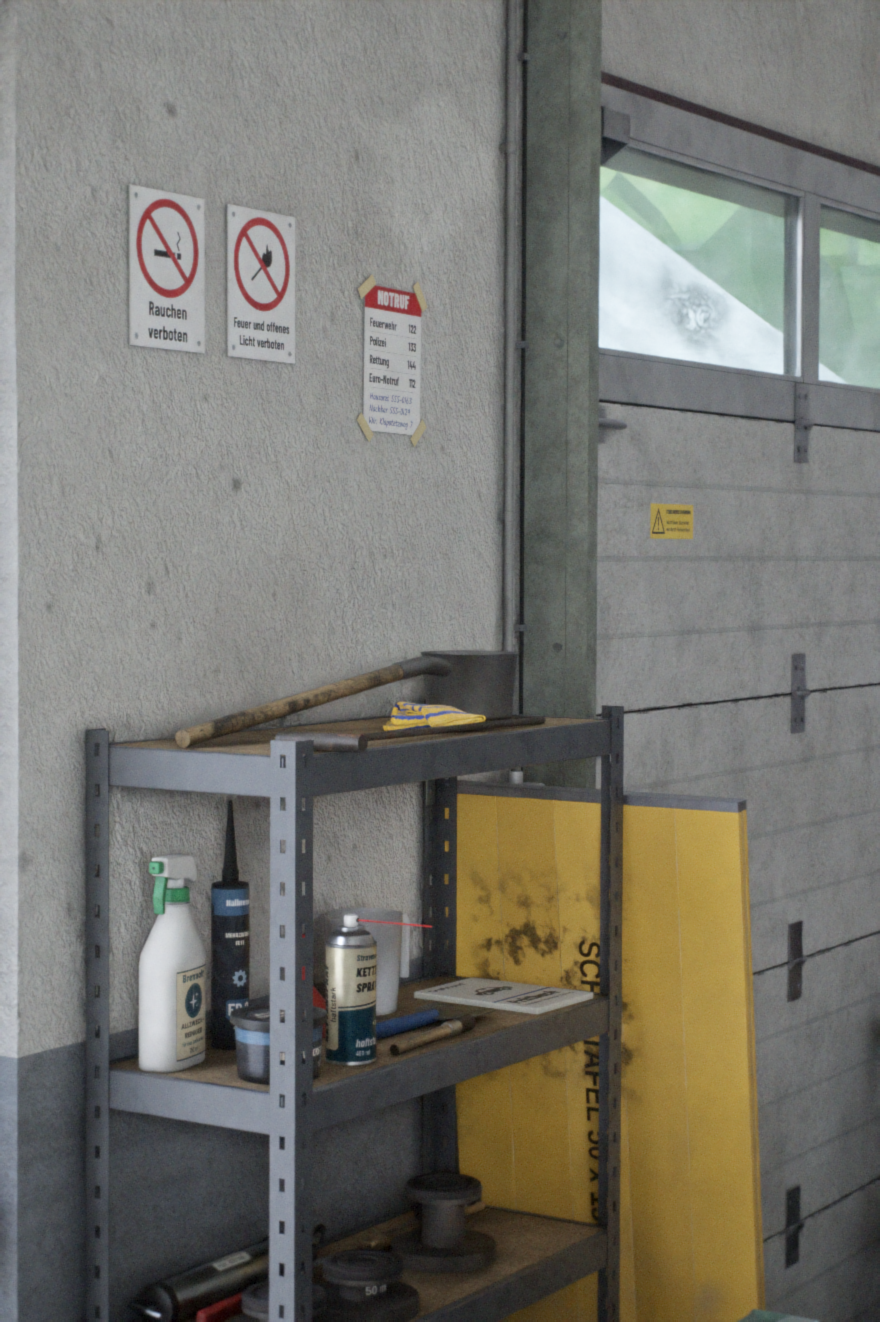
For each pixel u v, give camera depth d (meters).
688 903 3.466
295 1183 2.846
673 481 4.191
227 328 3.222
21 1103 2.935
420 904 3.663
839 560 4.797
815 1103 4.778
